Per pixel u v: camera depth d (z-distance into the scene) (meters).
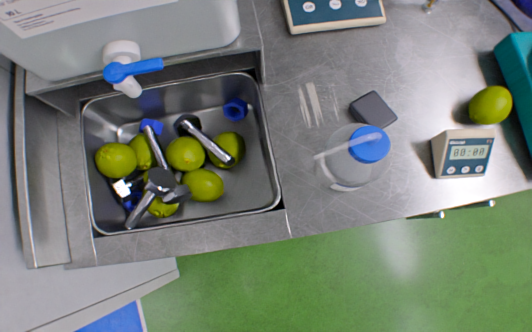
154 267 1.092
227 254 1.347
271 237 0.500
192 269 1.335
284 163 0.520
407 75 0.547
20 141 0.432
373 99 0.513
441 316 1.300
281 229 0.502
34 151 0.454
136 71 0.334
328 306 1.311
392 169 0.519
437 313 1.302
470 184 0.515
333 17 0.538
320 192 0.512
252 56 0.553
